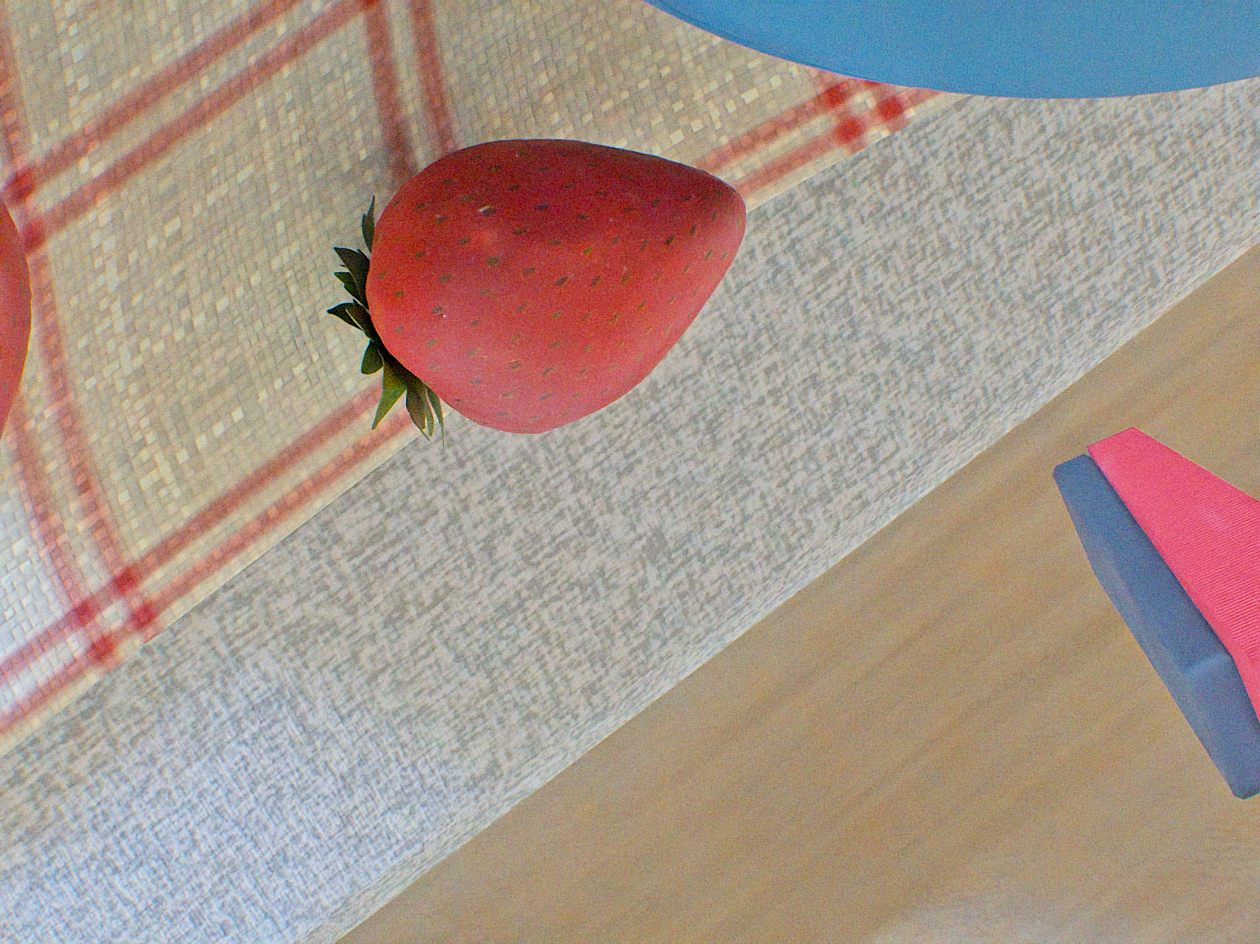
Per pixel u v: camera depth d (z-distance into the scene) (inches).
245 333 11.13
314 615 11.93
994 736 16.67
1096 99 12.83
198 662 11.75
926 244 12.70
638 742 17.28
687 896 16.57
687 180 10.69
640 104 11.57
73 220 10.56
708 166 11.85
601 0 11.30
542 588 12.46
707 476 12.65
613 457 12.35
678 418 12.43
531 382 10.66
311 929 12.66
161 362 11.01
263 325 11.16
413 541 12.02
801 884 16.42
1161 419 17.68
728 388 12.50
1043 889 16.01
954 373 13.10
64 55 10.30
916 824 16.46
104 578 11.26
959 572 17.40
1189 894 15.76
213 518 11.39
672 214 10.62
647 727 17.32
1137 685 16.62
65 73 10.33
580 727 12.93
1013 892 16.05
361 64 10.91
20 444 10.86
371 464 11.65
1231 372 17.75
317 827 12.41
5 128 10.30
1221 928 15.59
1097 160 12.98
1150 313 13.67
